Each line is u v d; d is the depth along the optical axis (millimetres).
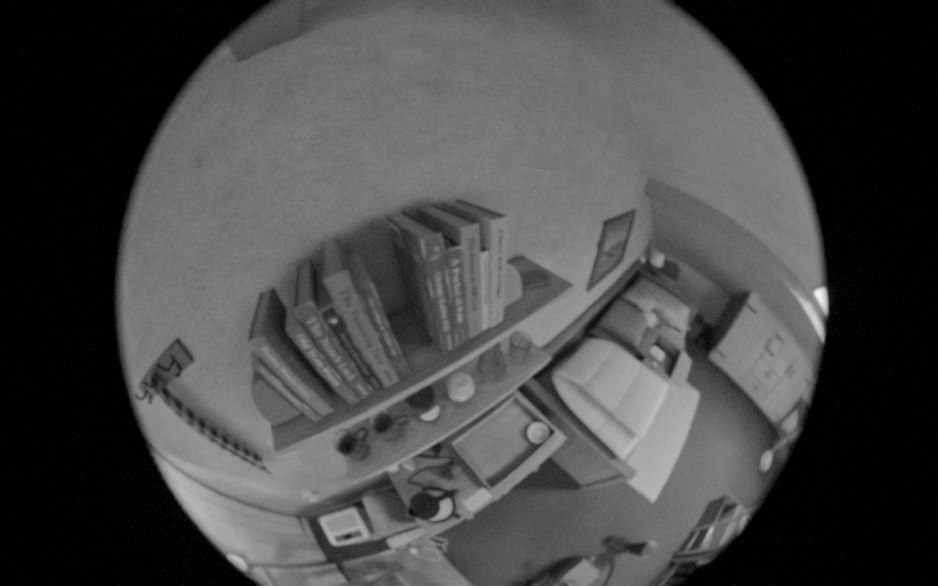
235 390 301
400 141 330
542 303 515
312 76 162
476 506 676
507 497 1162
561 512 997
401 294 510
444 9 167
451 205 394
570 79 423
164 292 108
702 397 1358
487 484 729
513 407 1058
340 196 321
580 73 422
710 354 1672
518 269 632
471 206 391
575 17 245
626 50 311
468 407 648
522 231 654
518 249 685
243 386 317
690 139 533
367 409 326
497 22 228
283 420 275
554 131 514
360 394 333
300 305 214
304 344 228
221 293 230
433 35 212
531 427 943
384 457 513
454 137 383
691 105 333
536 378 1395
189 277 161
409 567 667
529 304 515
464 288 361
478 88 337
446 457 867
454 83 307
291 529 529
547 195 638
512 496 1164
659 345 1321
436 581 580
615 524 778
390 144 323
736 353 1259
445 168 413
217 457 248
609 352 1137
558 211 714
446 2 152
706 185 722
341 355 275
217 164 133
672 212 1397
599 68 437
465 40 245
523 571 634
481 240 363
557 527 903
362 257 407
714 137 367
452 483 768
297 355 278
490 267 375
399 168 359
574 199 738
